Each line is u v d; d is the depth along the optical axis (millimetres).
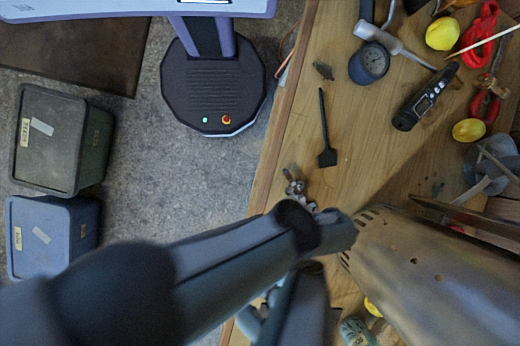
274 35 1117
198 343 1369
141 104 1083
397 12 309
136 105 1080
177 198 1190
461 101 350
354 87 319
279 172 325
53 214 857
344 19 300
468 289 153
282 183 328
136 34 1017
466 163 361
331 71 310
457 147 364
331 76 296
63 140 817
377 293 243
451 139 360
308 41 301
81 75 1010
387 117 335
